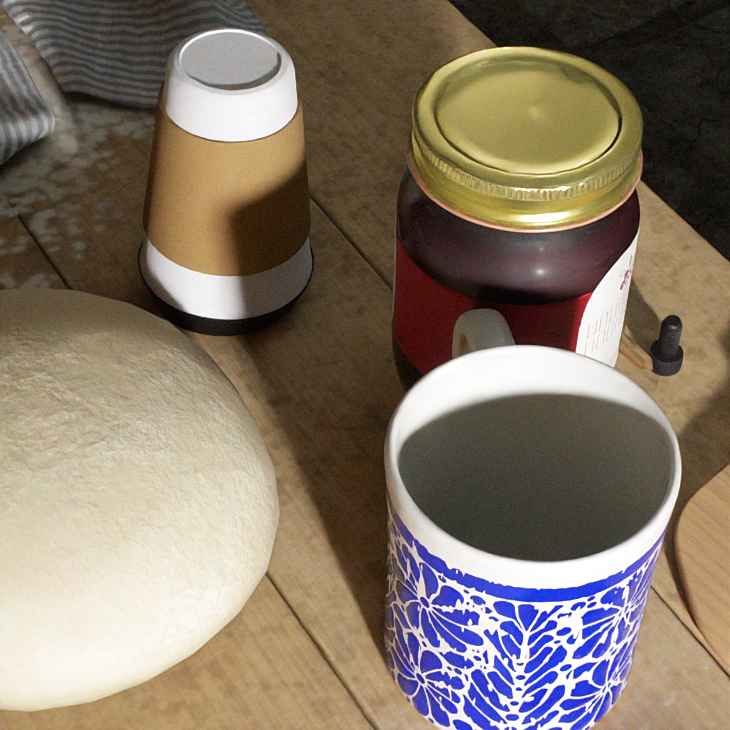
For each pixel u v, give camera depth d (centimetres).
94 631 51.9
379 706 55.1
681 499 61.1
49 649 51.6
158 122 61.2
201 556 53.6
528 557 58.3
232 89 59.3
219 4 76.9
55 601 51.7
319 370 65.0
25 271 68.4
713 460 62.4
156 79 76.0
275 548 59.3
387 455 49.4
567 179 52.9
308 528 59.9
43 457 53.9
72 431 54.6
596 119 55.0
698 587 57.7
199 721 54.6
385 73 77.6
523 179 52.9
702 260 69.6
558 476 55.7
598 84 56.2
